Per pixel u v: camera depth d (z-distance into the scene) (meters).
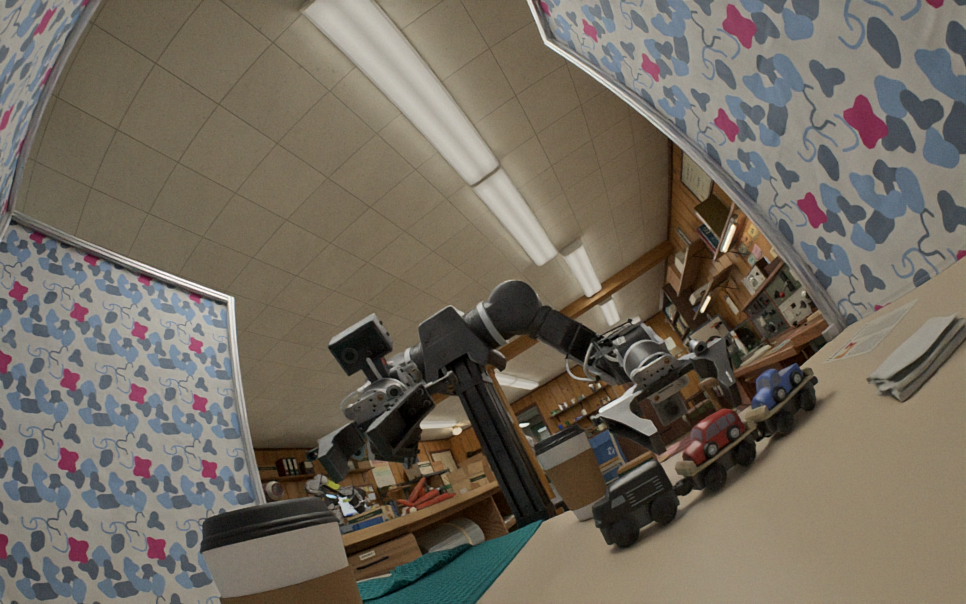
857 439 0.113
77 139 0.689
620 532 0.206
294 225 1.632
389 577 0.419
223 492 0.655
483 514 1.990
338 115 1.275
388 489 5.106
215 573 0.092
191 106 0.917
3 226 0.314
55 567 0.214
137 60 0.658
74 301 0.496
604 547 0.230
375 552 1.078
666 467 0.394
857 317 0.324
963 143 0.082
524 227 2.377
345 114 1.286
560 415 7.067
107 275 0.611
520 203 2.150
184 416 0.671
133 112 0.785
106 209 0.974
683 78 0.425
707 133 0.467
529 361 5.417
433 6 1.039
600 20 0.498
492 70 1.382
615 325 5.951
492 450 0.666
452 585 0.301
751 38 0.252
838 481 0.099
